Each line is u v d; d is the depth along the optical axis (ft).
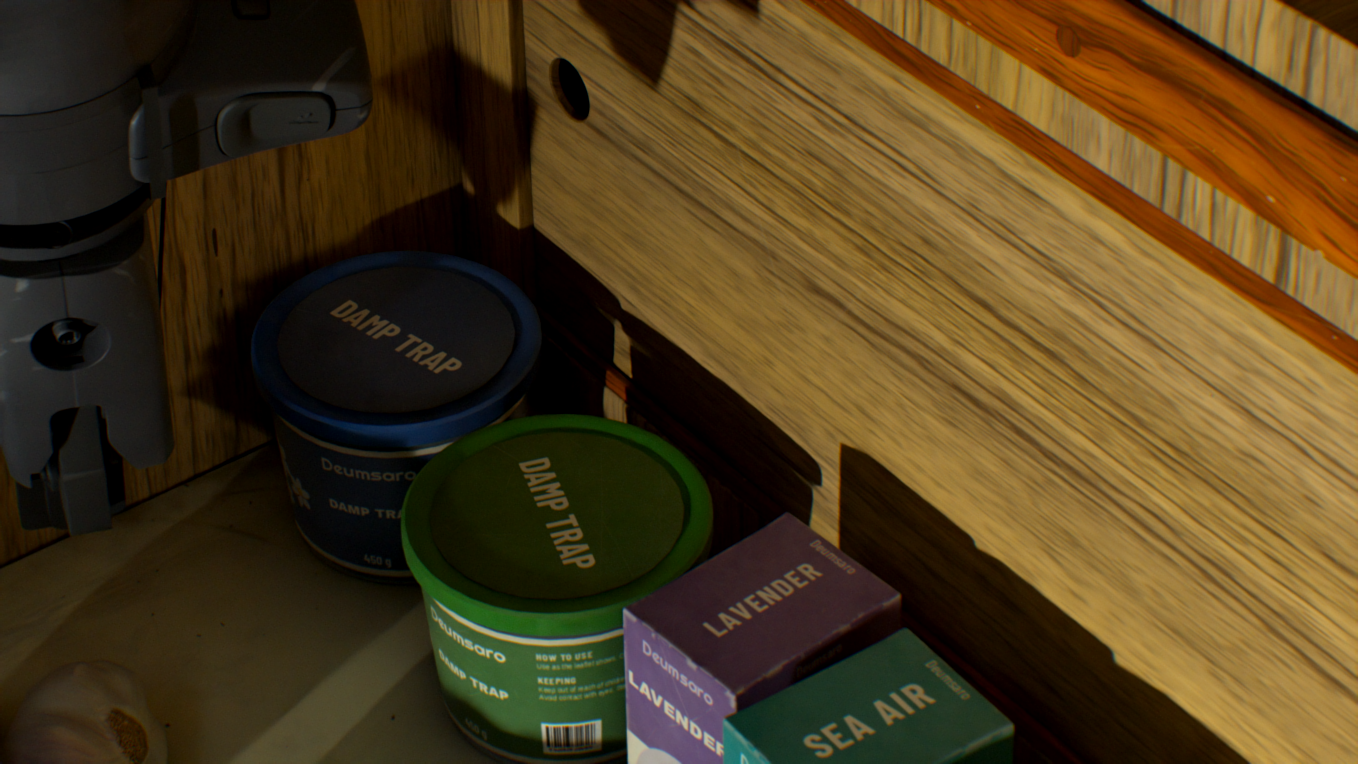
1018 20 3.332
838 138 3.765
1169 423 3.450
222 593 4.333
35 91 2.791
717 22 3.886
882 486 3.963
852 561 3.809
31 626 4.302
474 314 4.309
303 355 4.261
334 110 2.971
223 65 2.911
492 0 4.275
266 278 4.430
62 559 4.399
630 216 4.225
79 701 3.958
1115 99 3.251
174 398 4.438
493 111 4.384
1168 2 3.174
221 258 4.370
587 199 4.302
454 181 4.539
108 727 3.936
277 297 4.350
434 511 4.015
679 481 4.037
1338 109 3.033
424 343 4.267
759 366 4.097
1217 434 3.390
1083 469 3.608
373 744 4.107
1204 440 3.412
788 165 3.873
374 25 4.330
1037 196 3.494
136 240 3.019
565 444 4.100
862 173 3.751
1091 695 3.757
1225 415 3.368
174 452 4.483
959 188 3.606
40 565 4.392
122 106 2.850
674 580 3.799
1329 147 3.024
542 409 4.590
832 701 3.637
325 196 4.421
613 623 3.877
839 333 3.916
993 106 3.473
